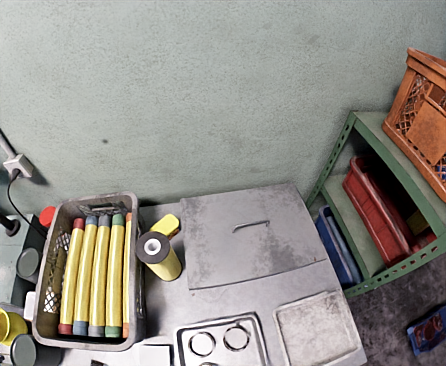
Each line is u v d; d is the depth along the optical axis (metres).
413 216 0.578
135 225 0.528
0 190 0.529
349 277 0.715
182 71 0.420
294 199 0.641
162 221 0.628
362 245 0.598
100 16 0.293
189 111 0.500
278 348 0.427
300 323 0.466
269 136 0.612
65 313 0.404
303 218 0.595
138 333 0.394
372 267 0.543
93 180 0.603
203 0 0.317
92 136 0.487
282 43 0.406
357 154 0.768
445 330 0.814
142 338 0.417
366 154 0.709
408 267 0.382
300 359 0.399
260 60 0.431
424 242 0.569
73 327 0.384
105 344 0.323
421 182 0.371
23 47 0.276
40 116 0.401
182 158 0.613
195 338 0.444
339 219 0.686
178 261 0.540
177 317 0.481
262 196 0.648
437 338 0.782
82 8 0.270
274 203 0.631
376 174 0.799
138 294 0.506
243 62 0.429
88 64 0.355
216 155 0.630
